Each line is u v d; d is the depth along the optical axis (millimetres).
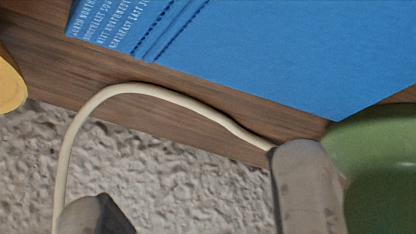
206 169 538
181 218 518
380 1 259
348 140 402
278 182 144
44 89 448
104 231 154
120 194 502
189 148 536
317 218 134
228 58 322
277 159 147
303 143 149
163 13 292
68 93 448
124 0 287
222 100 420
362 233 363
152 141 524
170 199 518
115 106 457
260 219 548
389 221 361
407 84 320
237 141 485
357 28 279
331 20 277
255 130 460
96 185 496
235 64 327
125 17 300
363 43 290
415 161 384
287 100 357
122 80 415
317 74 324
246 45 308
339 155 417
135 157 514
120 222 163
